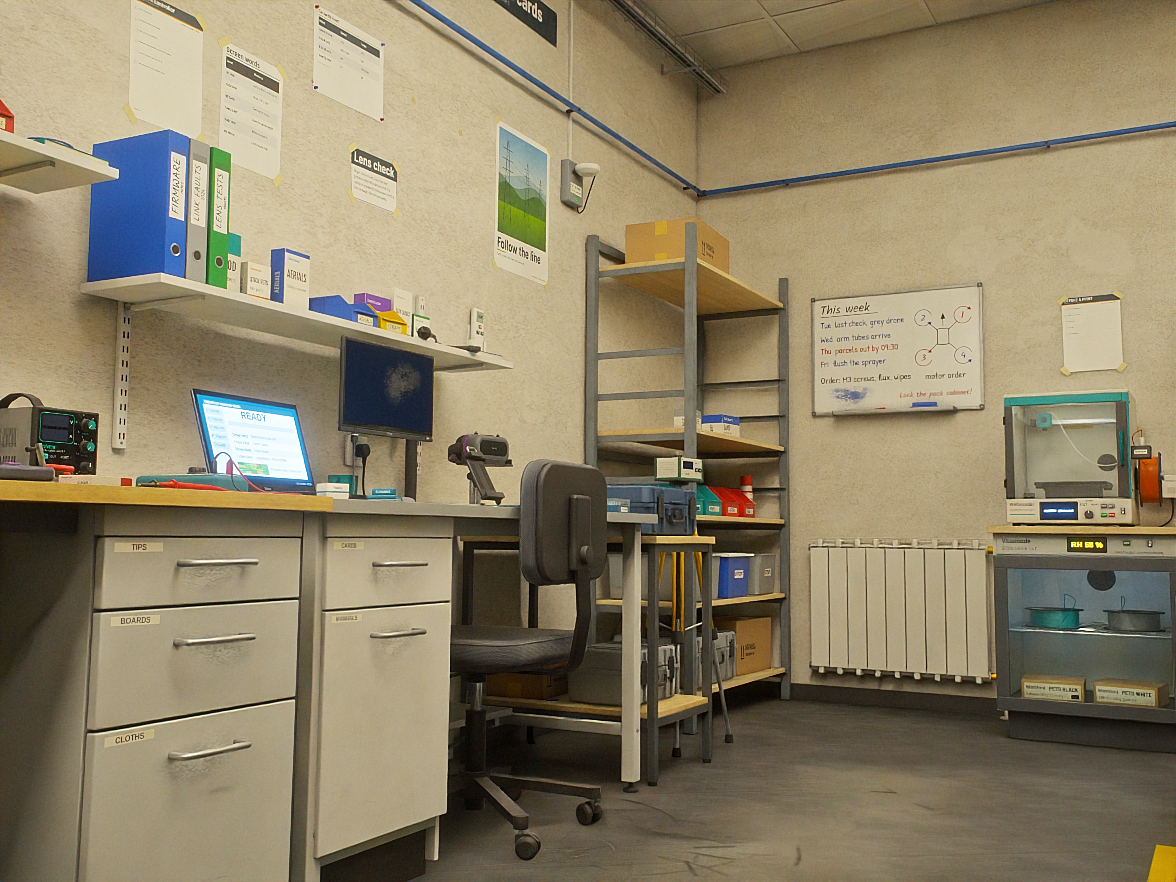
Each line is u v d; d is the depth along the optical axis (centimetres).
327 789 211.7
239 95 295.8
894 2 487.2
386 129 347.9
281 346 305.7
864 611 492.1
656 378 508.9
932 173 503.5
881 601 489.1
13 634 171.6
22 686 169.7
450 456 349.5
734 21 505.3
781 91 539.5
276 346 304.1
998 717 469.4
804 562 516.1
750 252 540.2
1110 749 401.4
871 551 492.7
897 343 503.3
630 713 323.9
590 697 349.2
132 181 245.8
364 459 327.3
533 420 416.4
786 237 532.4
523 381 411.3
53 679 166.8
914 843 272.8
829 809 305.5
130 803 167.1
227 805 183.0
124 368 260.1
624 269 449.4
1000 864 256.6
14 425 210.3
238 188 294.4
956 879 244.7
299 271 286.6
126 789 166.6
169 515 174.7
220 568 183.1
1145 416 456.8
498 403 396.5
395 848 235.4
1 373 236.1
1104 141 472.1
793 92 536.6
